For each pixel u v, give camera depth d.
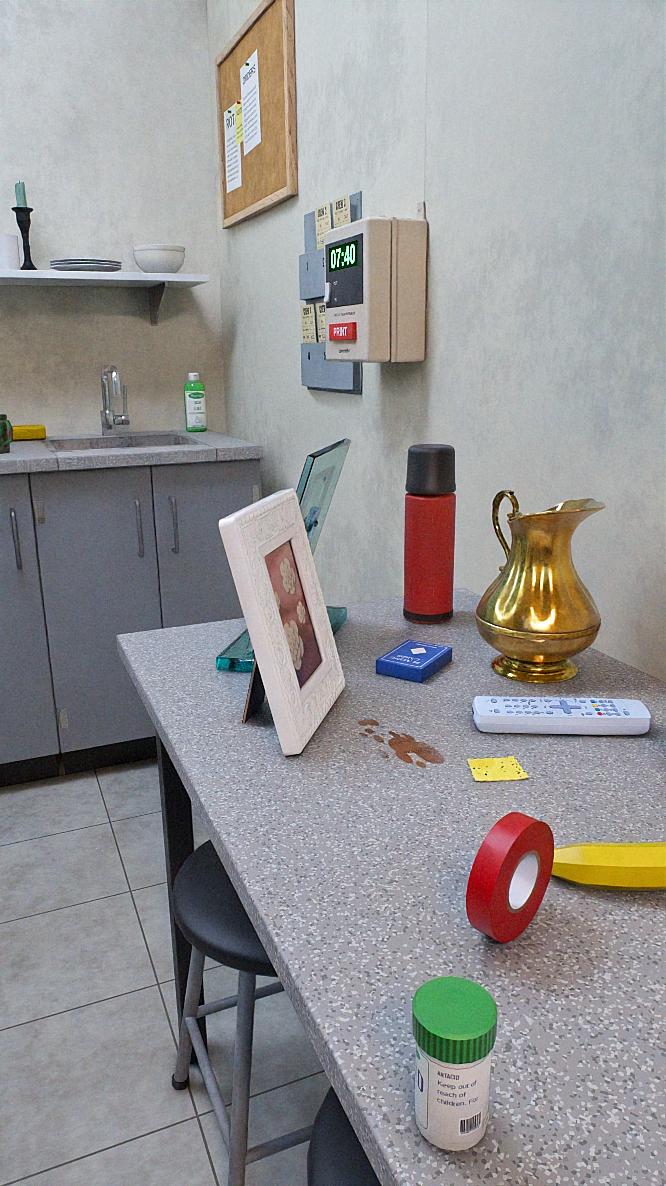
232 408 2.699
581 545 1.171
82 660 2.203
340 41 1.676
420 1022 0.412
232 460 2.225
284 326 2.166
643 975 0.547
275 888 0.641
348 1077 0.473
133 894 1.816
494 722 0.887
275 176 2.057
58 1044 1.423
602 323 1.080
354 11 1.606
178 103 2.490
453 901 0.623
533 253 1.192
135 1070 1.369
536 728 0.885
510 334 1.266
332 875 0.656
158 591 2.237
